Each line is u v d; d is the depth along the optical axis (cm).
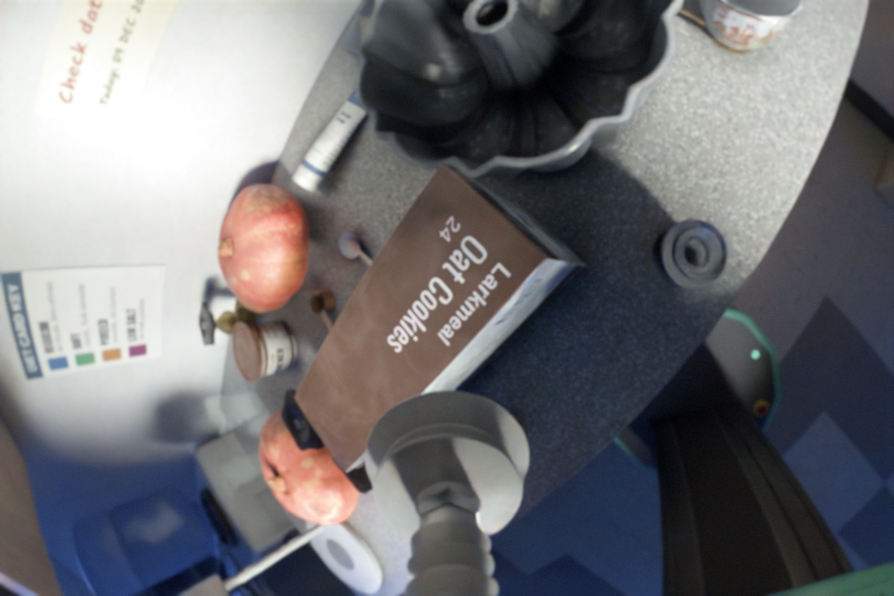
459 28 27.5
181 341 48.9
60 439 28.8
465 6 25.8
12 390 18.4
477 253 14.2
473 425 7.6
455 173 14.6
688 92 20.7
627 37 21.1
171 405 53.2
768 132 18.0
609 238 25.2
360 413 18.5
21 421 20.3
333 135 35.4
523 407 29.7
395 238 16.2
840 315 69.1
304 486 33.0
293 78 38.7
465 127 29.6
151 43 19.7
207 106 31.3
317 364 20.0
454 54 29.0
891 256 56.0
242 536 52.9
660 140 22.4
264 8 27.7
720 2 12.9
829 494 67.4
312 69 39.9
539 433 29.2
